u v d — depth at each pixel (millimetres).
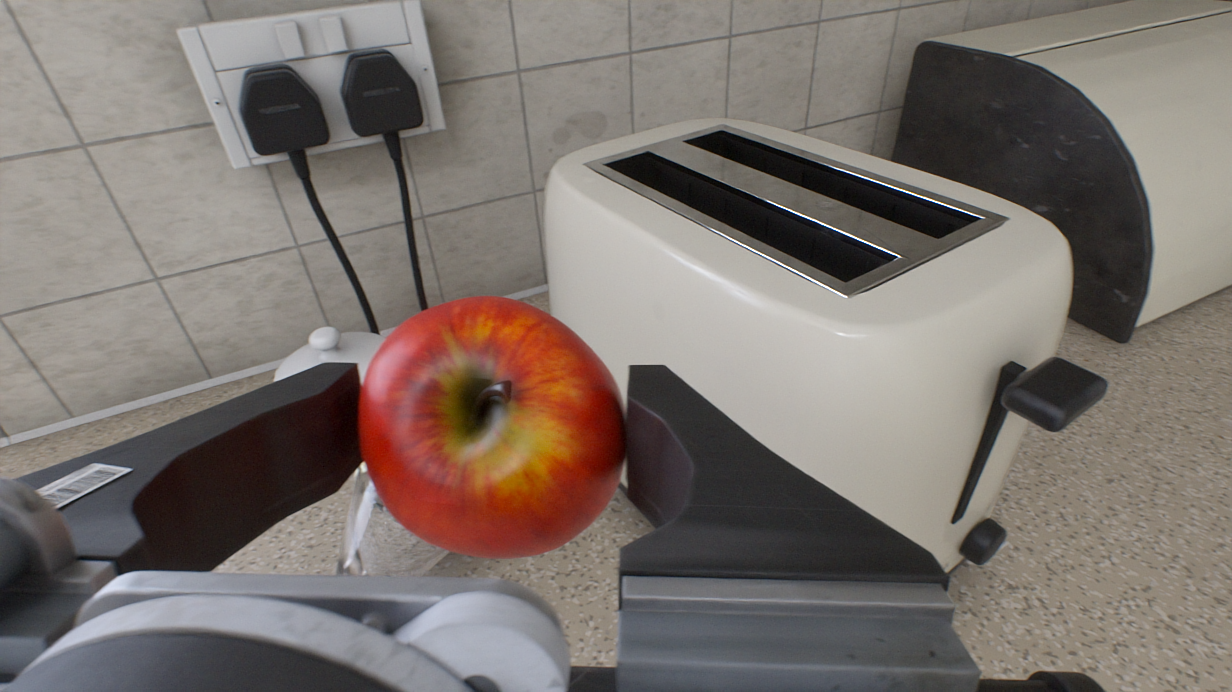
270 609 54
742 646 73
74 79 390
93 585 82
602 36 515
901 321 215
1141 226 460
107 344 477
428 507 136
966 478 272
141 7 386
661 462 128
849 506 95
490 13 471
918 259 245
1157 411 437
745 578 81
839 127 673
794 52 601
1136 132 474
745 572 81
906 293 228
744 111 611
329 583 62
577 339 155
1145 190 464
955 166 583
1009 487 392
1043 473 399
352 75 402
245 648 50
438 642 57
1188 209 481
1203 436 416
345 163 482
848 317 219
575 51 512
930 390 220
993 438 257
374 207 509
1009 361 242
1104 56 524
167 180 438
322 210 445
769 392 242
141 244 452
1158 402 444
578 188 327
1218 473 391
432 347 141
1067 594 333
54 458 466
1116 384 462
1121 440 418
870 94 667
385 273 542
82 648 52
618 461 150
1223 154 496
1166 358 482
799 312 225
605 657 321
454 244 555
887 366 214
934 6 643
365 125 420
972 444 257
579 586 355
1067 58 522
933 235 295
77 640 54
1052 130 496
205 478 119
